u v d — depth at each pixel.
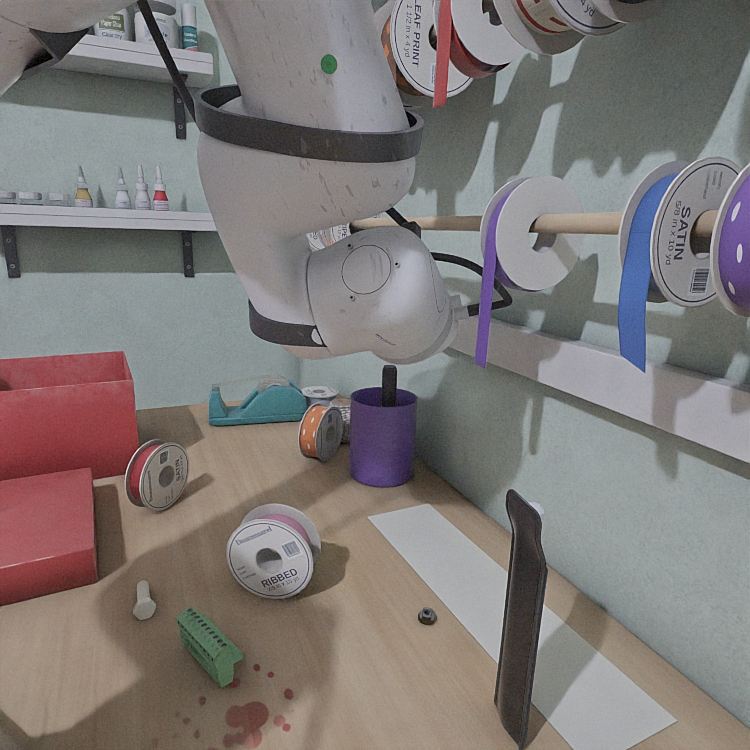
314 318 0.342
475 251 0.563
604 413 0.422
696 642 0.364
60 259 0.987
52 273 0.988
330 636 0.396
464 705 0.341
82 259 1.002
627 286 0.267
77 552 0.431
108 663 0.365
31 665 0.361
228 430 0.789
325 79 0.255
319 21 0.242
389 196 0.300
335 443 0.707
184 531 0.525
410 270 0.323
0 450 0.571
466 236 0.576
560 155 0.443
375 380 0.832
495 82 0.511
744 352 0.320
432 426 0.677
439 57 0.400
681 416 0.340
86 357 0.734
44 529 0.459
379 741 0.315
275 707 0.335
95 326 1.039
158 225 0.942
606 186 0.403
